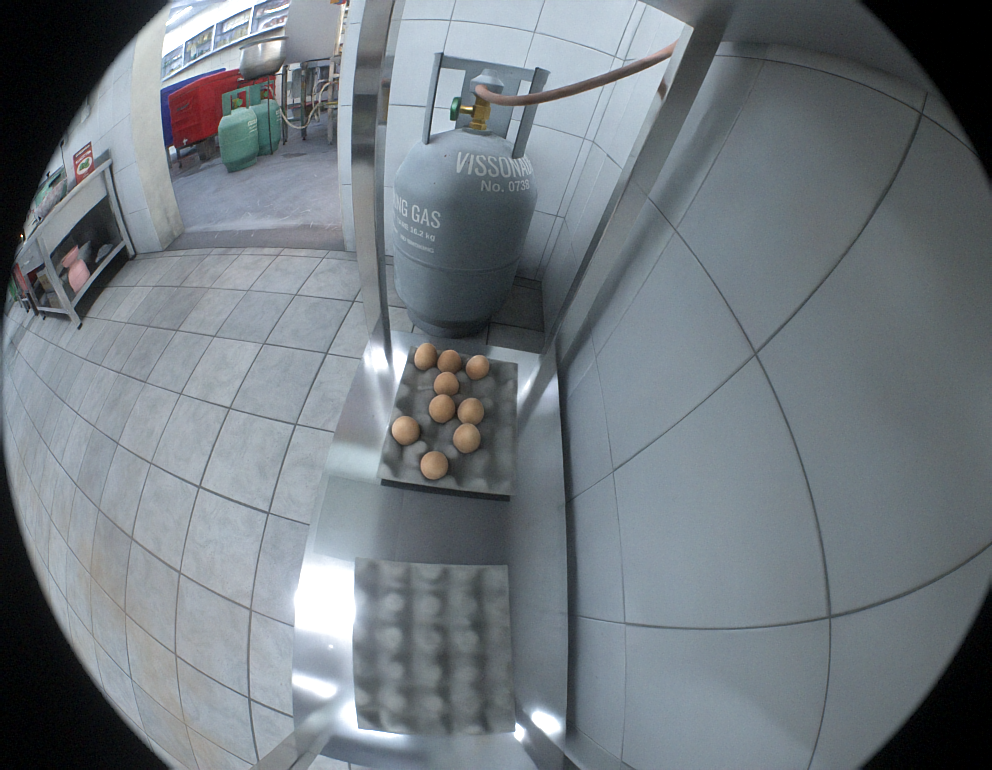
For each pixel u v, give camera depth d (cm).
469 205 47.9
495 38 42.1
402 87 51.2
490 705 26.2
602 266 42.5
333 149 160.0
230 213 95.1
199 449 44.9
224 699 17.8
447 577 35.8
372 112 24.3
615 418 41.6
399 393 48.7
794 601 11.3
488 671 29.0
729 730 9.3
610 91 52.3
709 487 22.5
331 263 86.8
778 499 15.5
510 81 44.7
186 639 21.6
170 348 53.7
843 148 8.8
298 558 41.9
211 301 66.4
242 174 123.4
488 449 48.3
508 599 34.9
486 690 27.6
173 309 60.3
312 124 217.3
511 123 61.5
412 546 37.9
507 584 36.1
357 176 30.8
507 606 34.3
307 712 18.9
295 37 90.9
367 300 48.0
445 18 36.5
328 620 28.6
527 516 44.4
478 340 81.4
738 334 21.8
